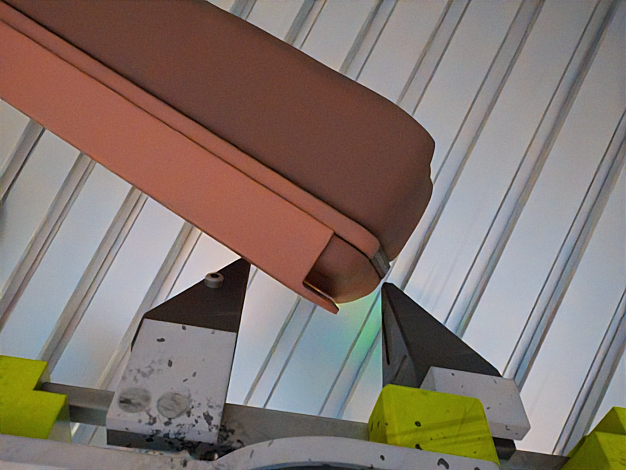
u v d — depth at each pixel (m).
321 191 0.161
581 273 0.252
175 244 0.269
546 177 0.260
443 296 0.255
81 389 0.124
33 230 0.274
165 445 0.109
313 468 0.096
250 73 0.167
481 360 0.155
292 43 0.292
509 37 0.284
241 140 0.165
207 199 0.160
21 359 0.123
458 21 0.276
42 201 0.276
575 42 0.268
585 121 0.262
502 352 0.250
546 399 0.246
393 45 0.275
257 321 0.260
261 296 0.261
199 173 0.161
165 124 0.165
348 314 0.257
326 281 0.180
